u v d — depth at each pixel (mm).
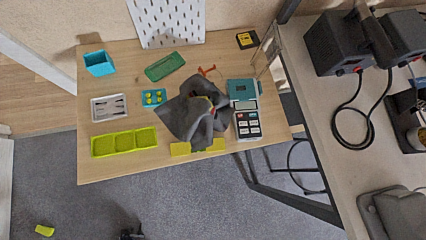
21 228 1072
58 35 485
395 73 553
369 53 429
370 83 533
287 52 538
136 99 498
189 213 1185
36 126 1245
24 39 475
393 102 502
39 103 1291
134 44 547
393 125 492
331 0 571
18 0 380
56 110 1289
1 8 389
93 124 467
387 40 390
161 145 469
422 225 353
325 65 476
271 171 1300
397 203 368
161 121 487
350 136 476
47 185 1150
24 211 1098
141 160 453
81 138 454
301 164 1356
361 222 416
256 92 506
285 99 1126
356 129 484
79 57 517
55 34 480
